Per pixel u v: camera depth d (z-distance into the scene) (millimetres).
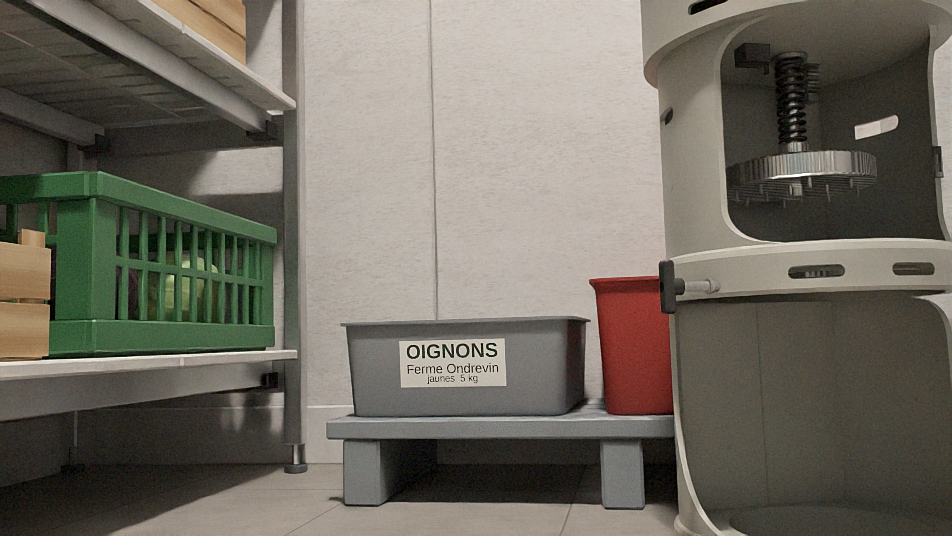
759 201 787
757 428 776
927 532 682
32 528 949
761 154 806
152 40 1032
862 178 684
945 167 1241
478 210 1377
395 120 1419
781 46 706
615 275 1323
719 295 642
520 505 991
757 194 747
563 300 1336
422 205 1397
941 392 702
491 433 979
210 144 1375
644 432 945
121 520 976
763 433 777
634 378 972
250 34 1488
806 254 602
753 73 776
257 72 1479
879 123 1265
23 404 782
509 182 1370
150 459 1440
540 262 1348
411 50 1425
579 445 1299
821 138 822
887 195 768
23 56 1079
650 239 1317
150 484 1228
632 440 953
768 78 793
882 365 770
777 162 671
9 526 965
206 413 1428
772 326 790
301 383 1305
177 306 1002
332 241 1423
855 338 791
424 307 1380
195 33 1034
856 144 798
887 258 596
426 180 1399
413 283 1388
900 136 753
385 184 1413
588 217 1339
